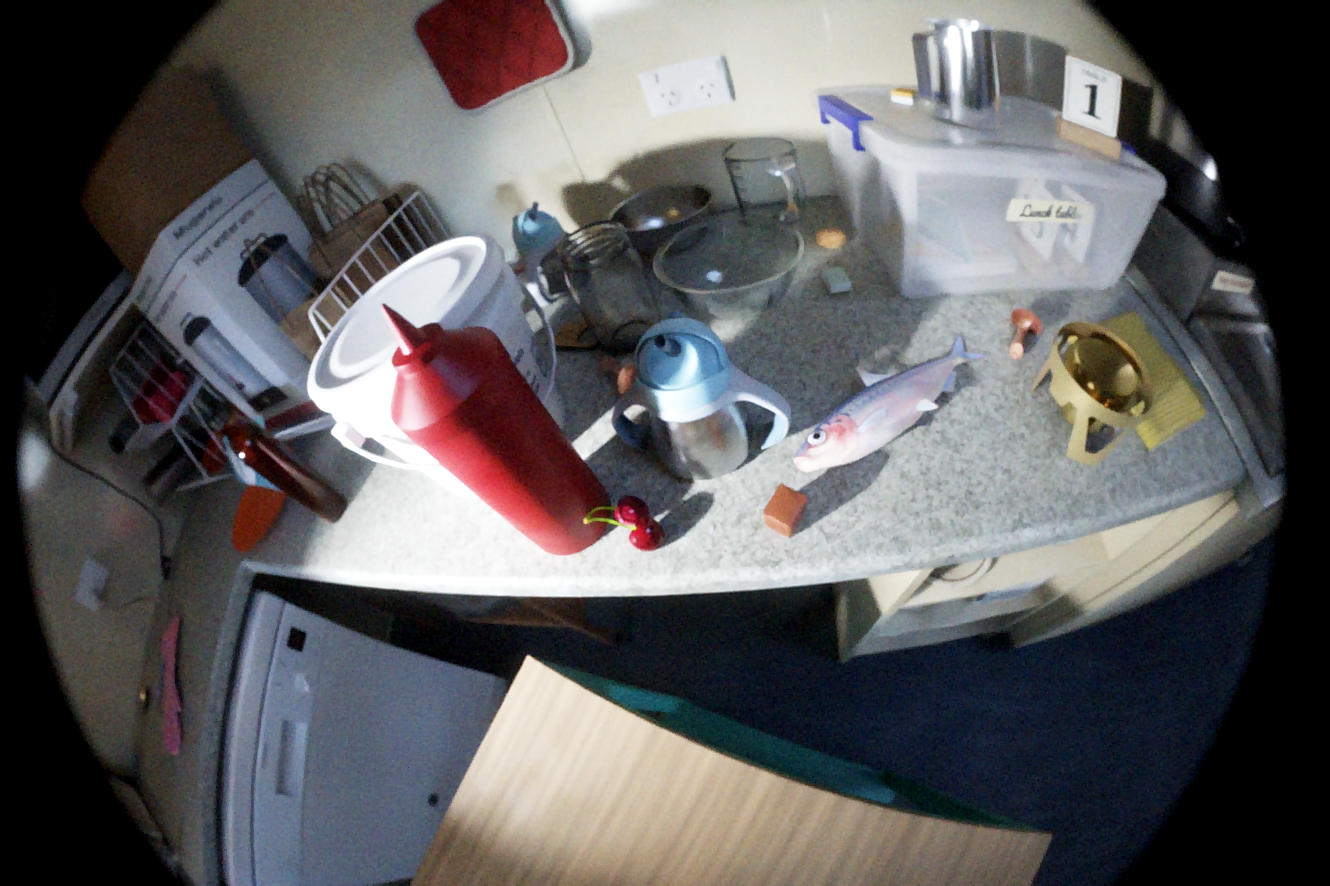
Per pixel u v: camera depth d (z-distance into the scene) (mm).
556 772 359
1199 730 364
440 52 365
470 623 1358
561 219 645
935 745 789
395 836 618
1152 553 335
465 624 1360
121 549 506
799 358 405
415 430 214
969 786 691
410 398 211
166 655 447
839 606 993
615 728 373
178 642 473
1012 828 206
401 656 825
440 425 213
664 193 585
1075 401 232
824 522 312
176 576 596
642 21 373
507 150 536
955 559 276
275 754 449
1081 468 255
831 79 416
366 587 1363
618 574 338
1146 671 594
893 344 382
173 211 293
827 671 992
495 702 1114
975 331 361
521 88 430
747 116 485
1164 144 177
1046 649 794
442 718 892
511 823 333
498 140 521
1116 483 234
